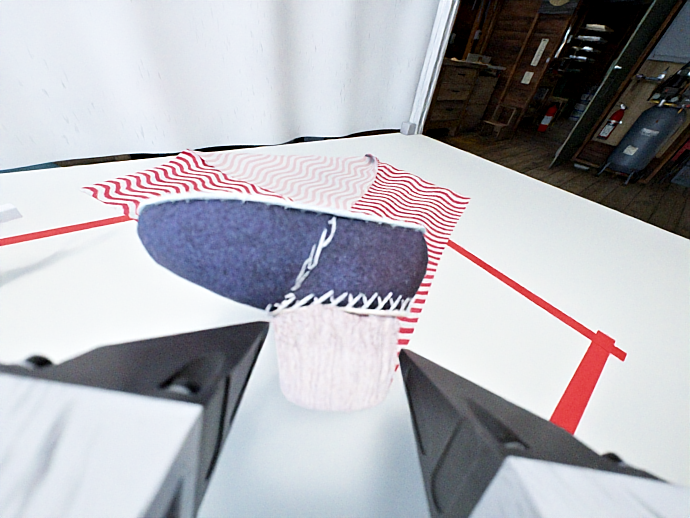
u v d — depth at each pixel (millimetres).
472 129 4479
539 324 237
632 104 3138
